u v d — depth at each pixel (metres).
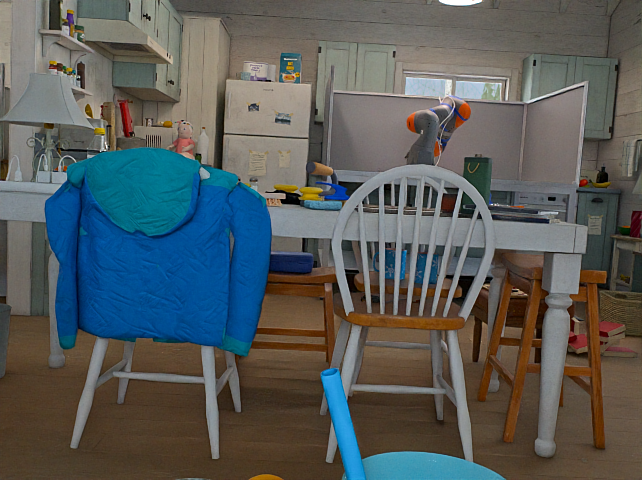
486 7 6.537
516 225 2.061
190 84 5.883
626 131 6.078
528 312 2.274
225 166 5.844
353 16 6.533
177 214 1.919
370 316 2.021
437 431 2.347
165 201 1.898
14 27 3.603
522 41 6.565
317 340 3.570
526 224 2.061
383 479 1.942
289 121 5.868
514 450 2.216
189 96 5.893
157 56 4.845
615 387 3.019
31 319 3.665
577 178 4.716
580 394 2.881
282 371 2.962
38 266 3.734
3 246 4.128
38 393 2.495
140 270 1.969
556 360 2.130
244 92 5.845
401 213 1.960
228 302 1.968
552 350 2.130
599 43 6.571
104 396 2.504
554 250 2.069
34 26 3.603
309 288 2.869
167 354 3.128
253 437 2.196
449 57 6.575
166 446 2.083
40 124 2.555
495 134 5.970
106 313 1.963
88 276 1.979
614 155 6.294
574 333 3.811
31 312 3.757
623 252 6.001
